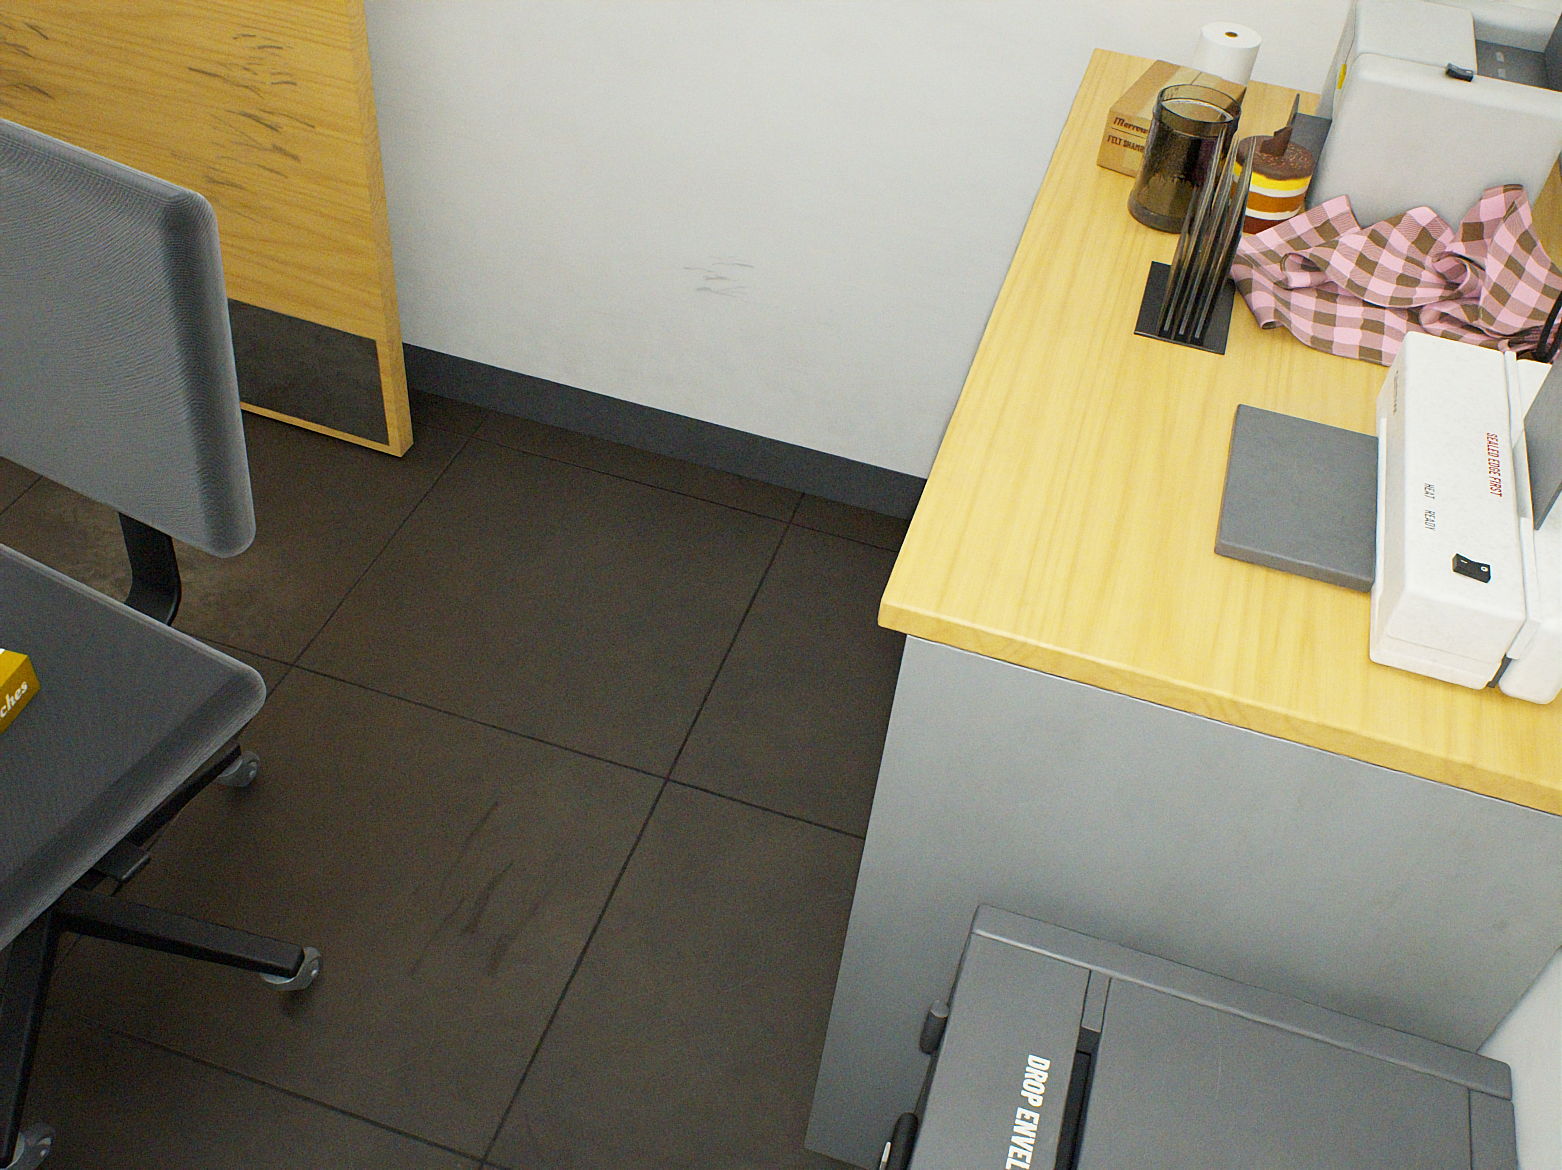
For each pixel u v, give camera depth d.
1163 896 1.265
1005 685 1.158
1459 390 1.259
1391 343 1.449
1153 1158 1.106
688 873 2.022
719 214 2.307
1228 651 1.129
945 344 2.337
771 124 2.181
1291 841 1.175
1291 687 1.107
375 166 2.227
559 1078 1.793
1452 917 1.176
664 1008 1.872
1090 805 1.218
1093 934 1.327
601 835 2.055
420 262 2.548
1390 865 1.159
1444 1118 1.149
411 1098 1.760
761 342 2.441
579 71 2.219
